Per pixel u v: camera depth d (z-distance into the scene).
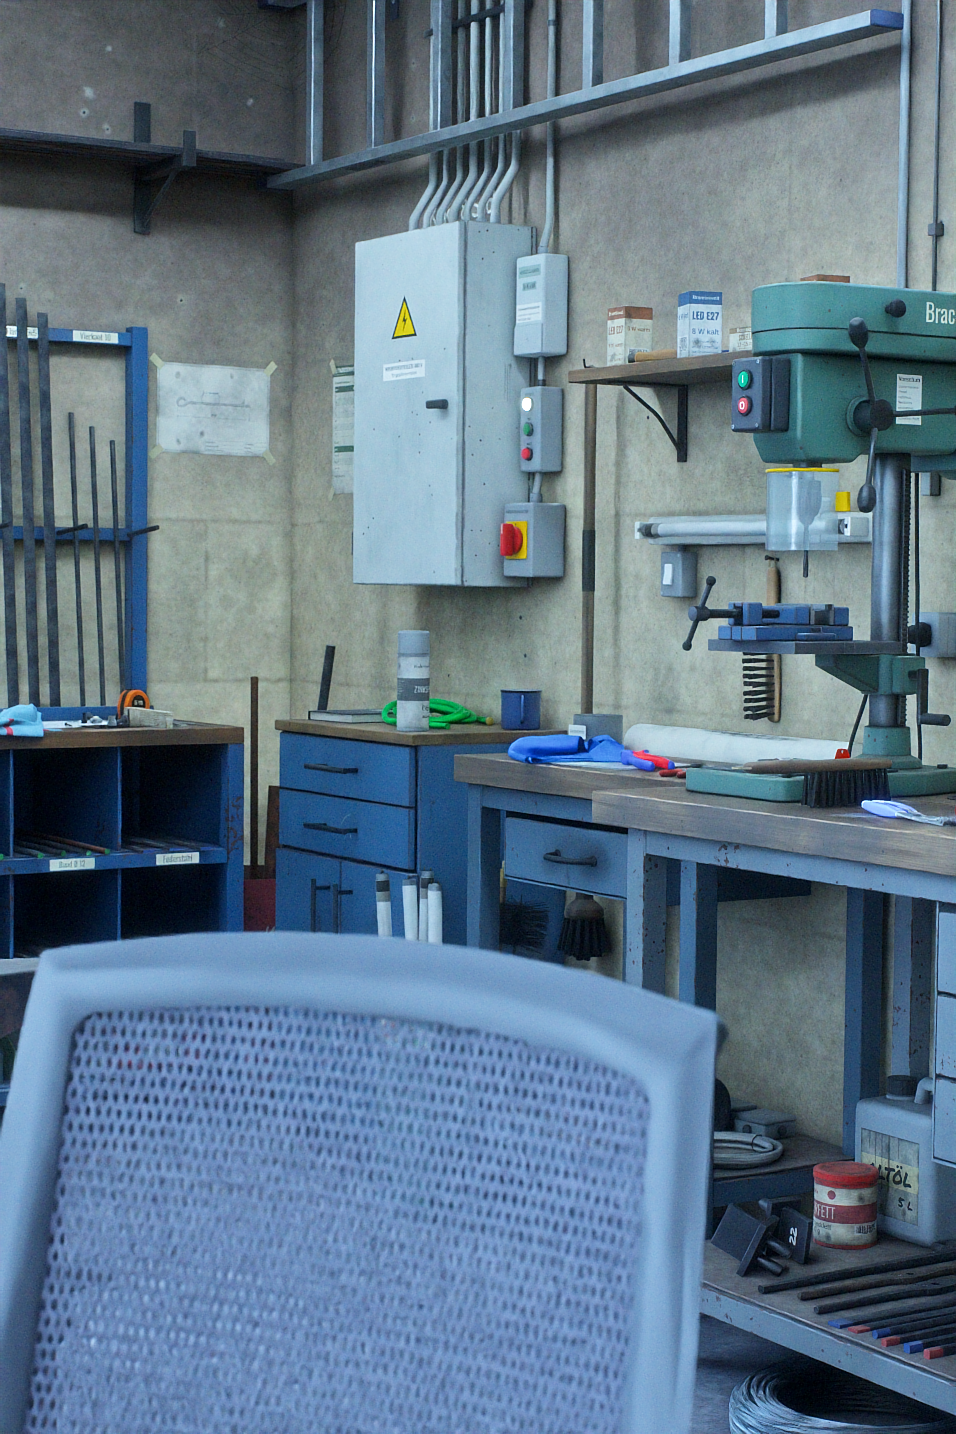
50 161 5.799
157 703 6.010
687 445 4.831
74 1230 1.460
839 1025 4.490
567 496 5.174
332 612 6.011
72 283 5.843
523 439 5.199
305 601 6.122
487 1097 1.362
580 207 5.115
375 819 5.121
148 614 5.986
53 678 5.744
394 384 5.376
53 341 5.799
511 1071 1.356
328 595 6.026
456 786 5.046
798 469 3.824
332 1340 1.393
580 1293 1.307
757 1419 3.472
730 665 4.733
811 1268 3.870
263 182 6.002
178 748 5.769
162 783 5.843
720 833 3.660
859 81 4.397
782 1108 4.629
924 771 3.909
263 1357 1.411
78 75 5.825
